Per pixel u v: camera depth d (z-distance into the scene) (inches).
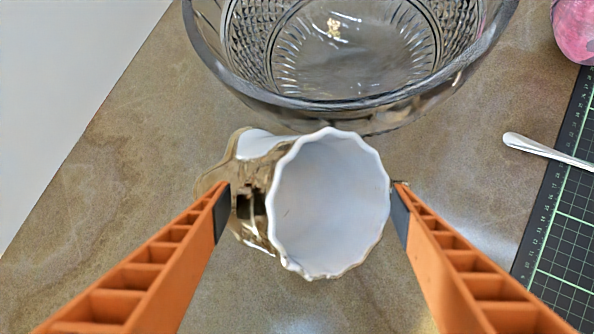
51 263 14.81
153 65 17.23
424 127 13.55
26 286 14.70
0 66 12.68
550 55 13.48
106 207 15.16
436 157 13.09
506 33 14.14
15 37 12.75
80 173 16.01
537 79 13.28
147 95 16.70
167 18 18.08
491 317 3.15
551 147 12.39
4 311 14.52
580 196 11.60
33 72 13.77
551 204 11.71
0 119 13.35
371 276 12.20
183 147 15.37
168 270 3.67
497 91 13.44
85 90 16.03
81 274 14.37
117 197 15.21
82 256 14.63
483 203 12.25
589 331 10.36
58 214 15.54
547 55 13.51
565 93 12.90
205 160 14.95
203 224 4.84
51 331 2.87
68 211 15.48
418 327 11.42
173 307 3.78
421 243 4.58
